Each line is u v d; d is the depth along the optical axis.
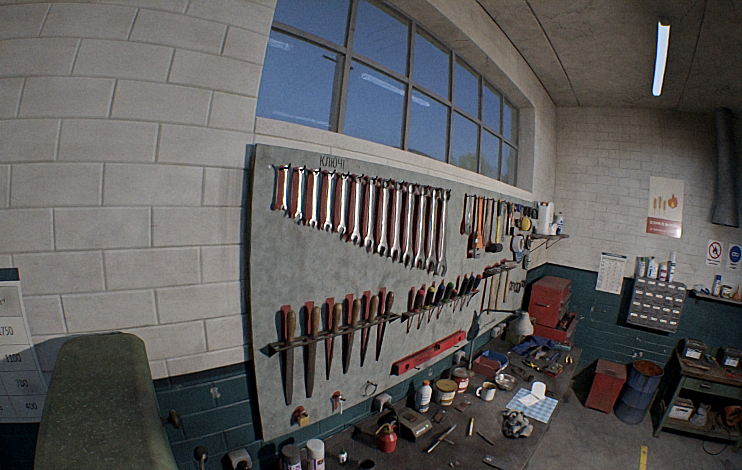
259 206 0.751
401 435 1.205
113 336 0.490
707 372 1.365
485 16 1.550
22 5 0.178
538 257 2.834
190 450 0.671
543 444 1.994
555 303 2.365
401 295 1.220
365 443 1.139
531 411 1.339
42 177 0.366
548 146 2.722
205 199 0.674
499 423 1.270
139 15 0.437
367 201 1.017
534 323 2.345
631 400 2.007
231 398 0.775
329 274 0.947
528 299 2.792
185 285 0.664
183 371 0.666
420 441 1.165
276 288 0.819
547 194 2.828
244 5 0.623
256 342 0.790
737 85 0.911
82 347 0.404
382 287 1.132
